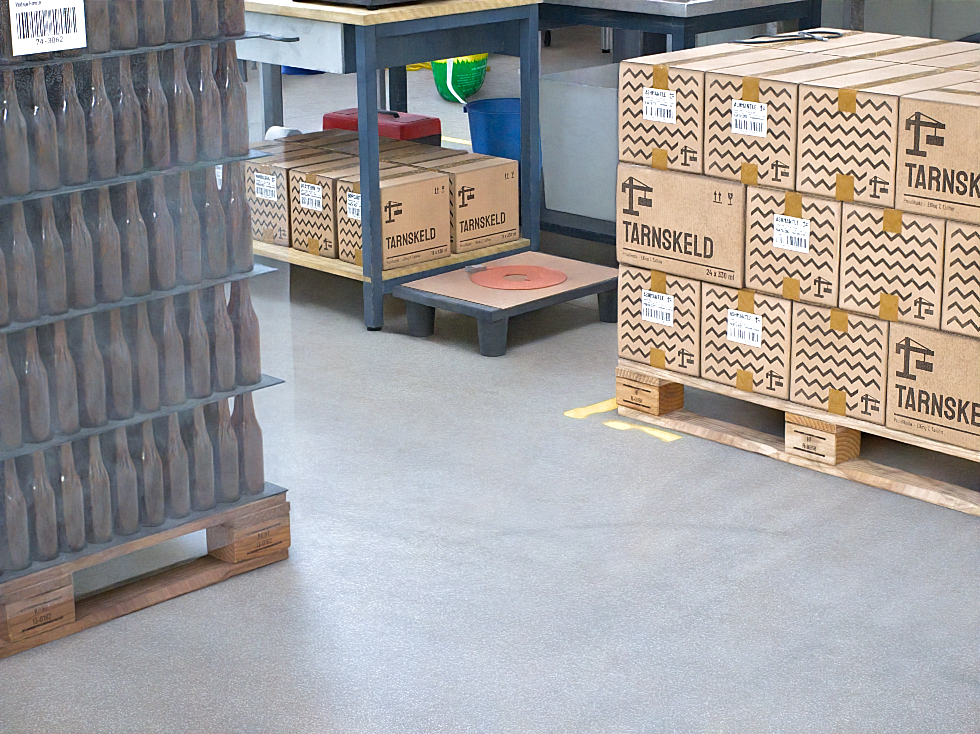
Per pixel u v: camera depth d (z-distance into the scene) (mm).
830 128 4536
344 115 7326
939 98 4351
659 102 4871
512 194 6257
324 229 6101
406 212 5967
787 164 4640
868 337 4579
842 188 4545
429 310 5858
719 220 4807
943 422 4478
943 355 4442
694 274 4896
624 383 5139
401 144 6525
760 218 4724
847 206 4541
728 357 4883
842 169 4535
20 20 3570
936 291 4421
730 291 4836
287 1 5992
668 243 4935
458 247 6140
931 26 9197
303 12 5850
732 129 4732
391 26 5761
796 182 4633
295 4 5919
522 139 6257
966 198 4319
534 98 6214
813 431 4741
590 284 5863
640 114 4922
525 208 6310
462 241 6147
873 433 4618
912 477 4643
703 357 4939
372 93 5760
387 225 5926
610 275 5953
